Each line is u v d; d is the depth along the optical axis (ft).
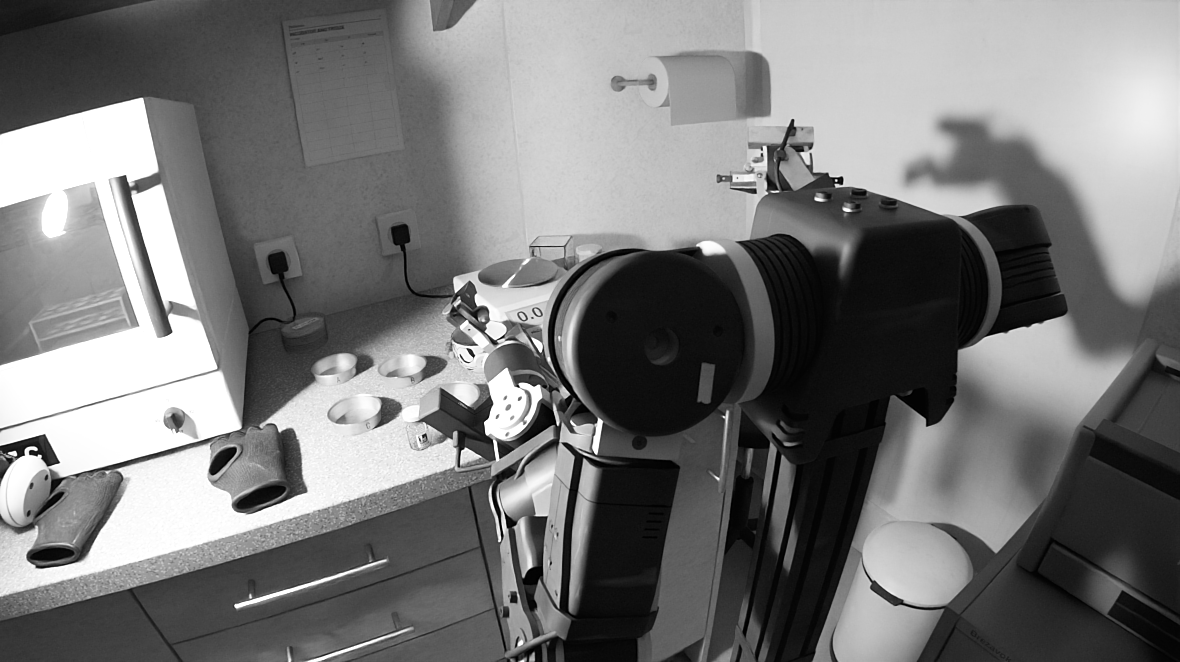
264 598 1.957
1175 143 2.040
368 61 3.455
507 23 3.771
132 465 2.220
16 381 1.820
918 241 0.936
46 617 1.687
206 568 1.950
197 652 2.042
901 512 4.418
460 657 2.732
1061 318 2.882
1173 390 1.817
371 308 3.771
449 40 3.645
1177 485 1.307
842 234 0.946
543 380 1.810
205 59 3.014
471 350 2.648
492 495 1.491
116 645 1.860
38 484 1.831
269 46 3.161
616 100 4.345
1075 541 1.675
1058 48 2.477
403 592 2.414
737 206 5.262
